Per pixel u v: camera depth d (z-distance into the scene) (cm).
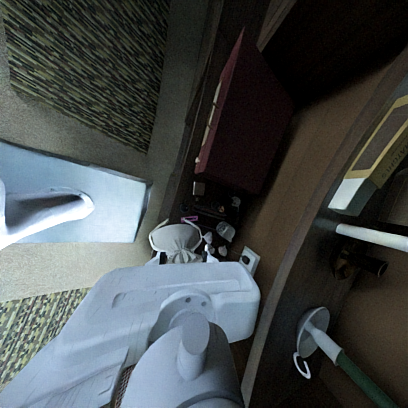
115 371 9.3
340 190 20.2
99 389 8.8
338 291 32.8
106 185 49.0
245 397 24.7
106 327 10.2
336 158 20.3
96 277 121.2
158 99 107.2
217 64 51.4
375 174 18.9
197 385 6.9
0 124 84.6
